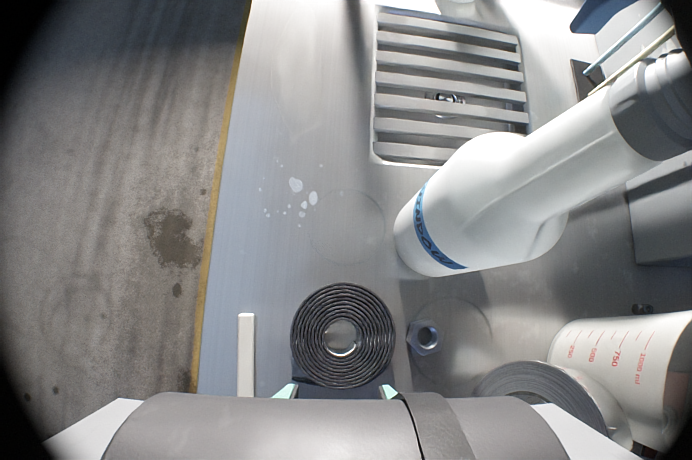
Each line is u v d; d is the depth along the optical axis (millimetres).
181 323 1120
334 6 392
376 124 364
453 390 315
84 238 1134
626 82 99
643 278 366
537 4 436
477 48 404
